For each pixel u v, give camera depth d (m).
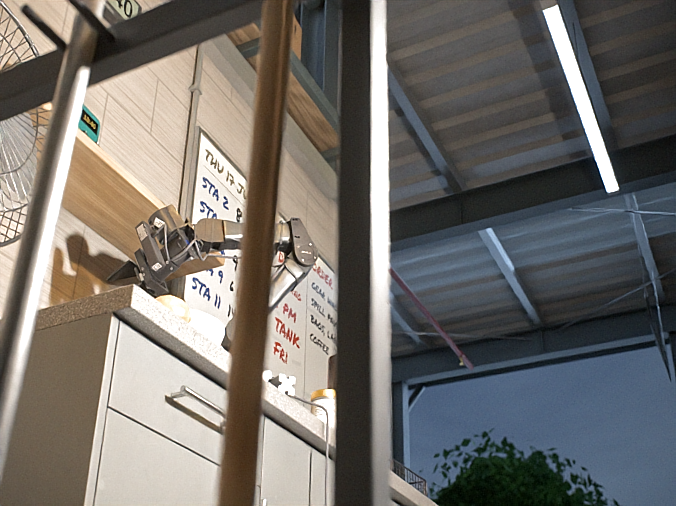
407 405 8.635
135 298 1.433
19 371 0.636
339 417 0.550
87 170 2.081
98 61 0.794
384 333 0.584
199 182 2.832
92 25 0.777
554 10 4.004
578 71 4.350
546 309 8.319
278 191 0.595
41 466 1.363
